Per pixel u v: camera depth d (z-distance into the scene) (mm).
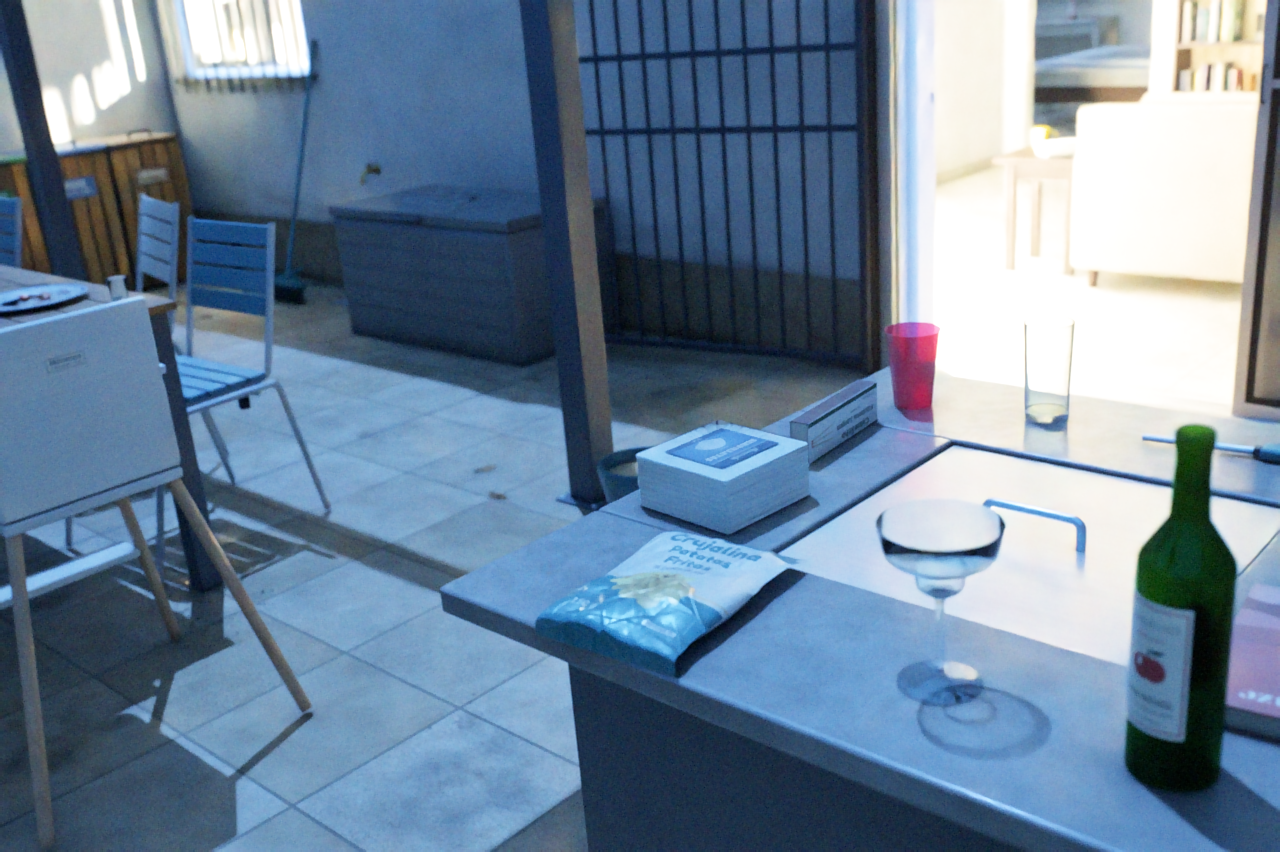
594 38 4517
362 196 6334
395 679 2702
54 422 2216
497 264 4818
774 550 1501
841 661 1240
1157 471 1628
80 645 2966
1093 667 1194
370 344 5427
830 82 4142
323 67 6232
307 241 6780
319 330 5739
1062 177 5518
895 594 1380
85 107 6948
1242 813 978
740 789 1367
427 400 4593
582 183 3278
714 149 4742
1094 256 5272
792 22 4349
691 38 4329
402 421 4383
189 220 3625
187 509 2428
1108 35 12142
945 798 1043
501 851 2129
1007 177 5660
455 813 2239
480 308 4964
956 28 8036
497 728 2490
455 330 5115
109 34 6978
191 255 3641
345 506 3671
